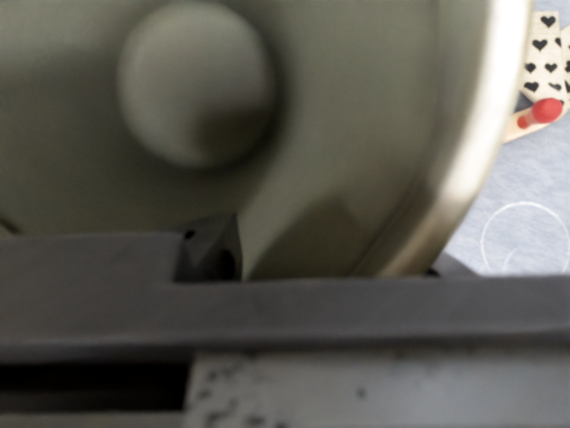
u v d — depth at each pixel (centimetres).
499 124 5.9
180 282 5.1
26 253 5.2
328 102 11.4
